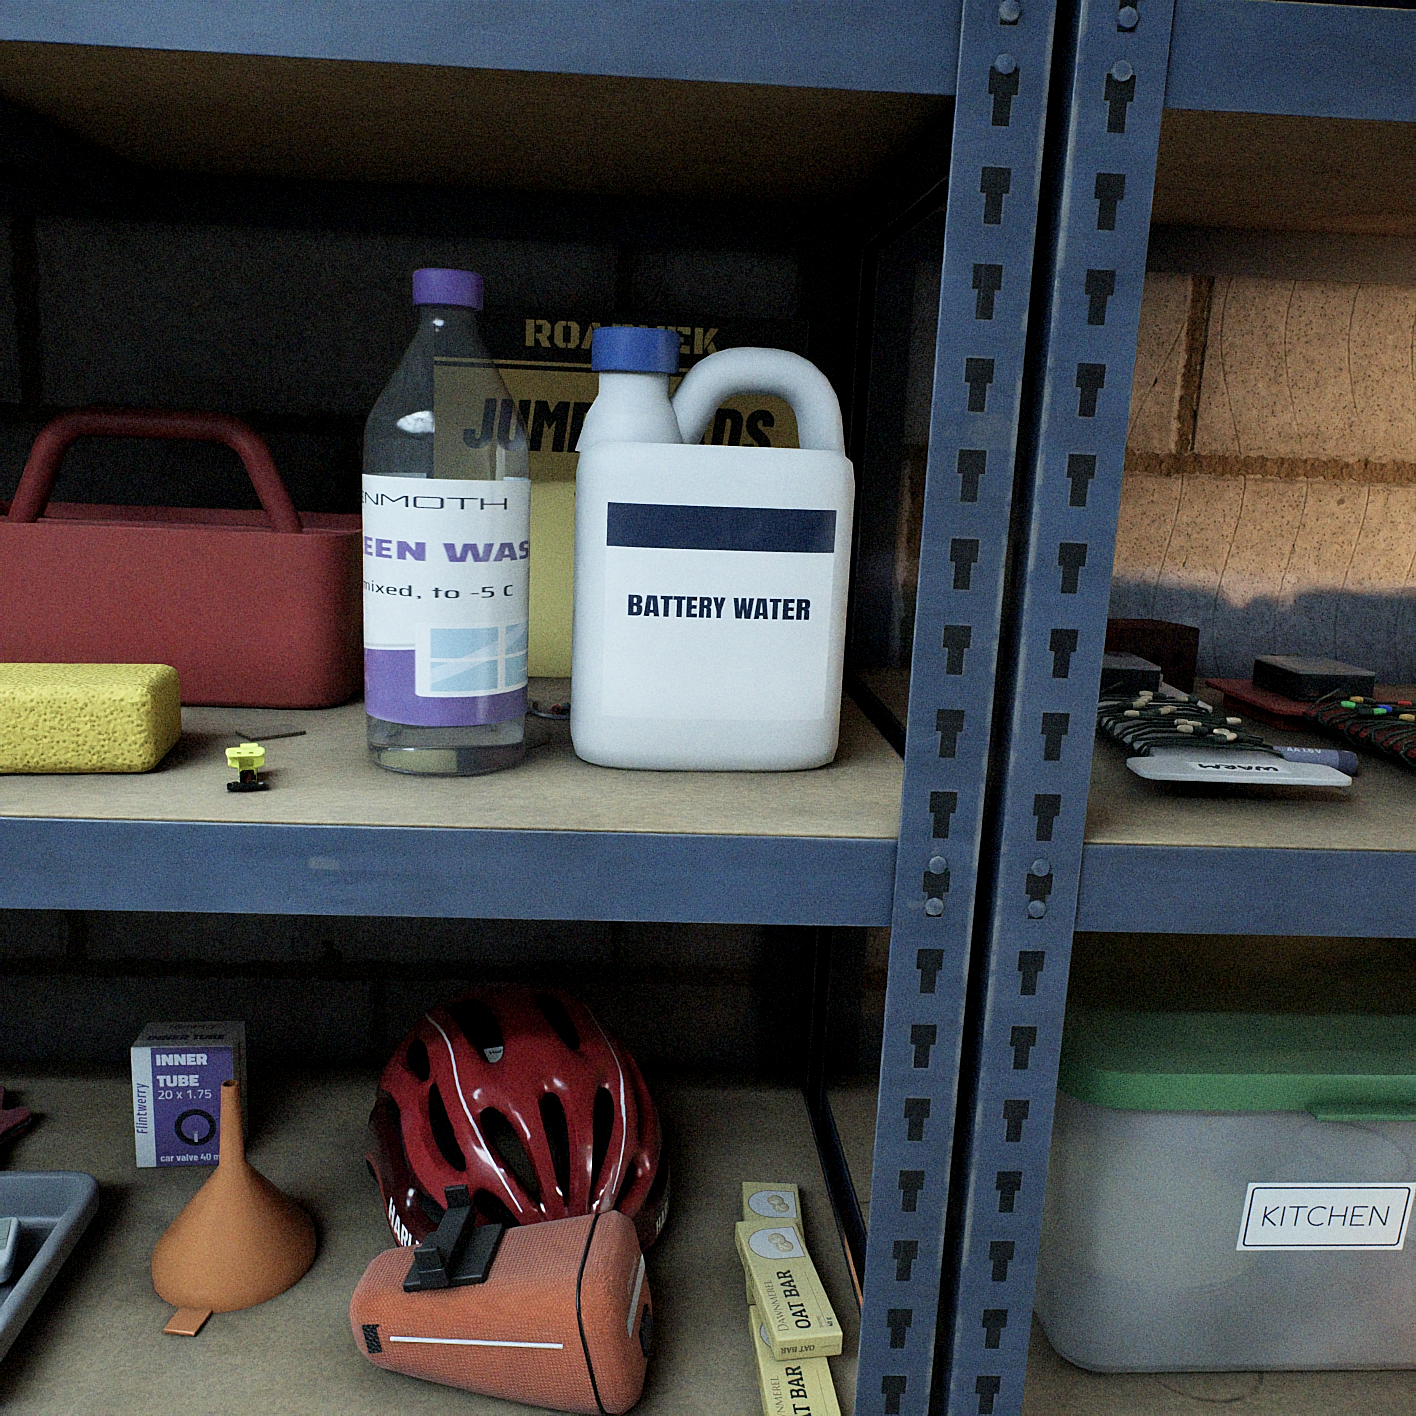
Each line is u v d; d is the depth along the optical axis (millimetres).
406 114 707
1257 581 1011
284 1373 705
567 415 861
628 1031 1063
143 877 549
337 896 555
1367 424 989
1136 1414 701
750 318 856
